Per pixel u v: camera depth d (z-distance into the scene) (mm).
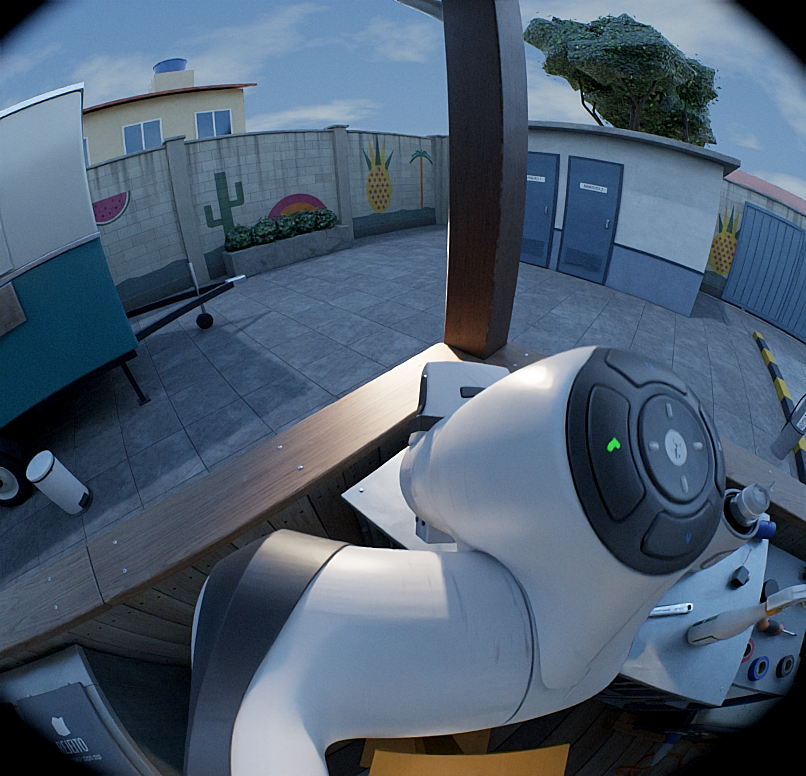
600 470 54
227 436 1957
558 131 3357
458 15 339
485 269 731
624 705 412
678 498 50
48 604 231
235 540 505
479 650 64
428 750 336
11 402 1181
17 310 1074
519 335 2944
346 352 2774
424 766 180
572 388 69
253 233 4708
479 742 480
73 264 1319
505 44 364
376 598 80
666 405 64
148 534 431
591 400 64
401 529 495
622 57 2725
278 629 63
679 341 2839
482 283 758
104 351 1723
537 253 4802
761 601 211
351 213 6359
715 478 54
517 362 860
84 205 1198
